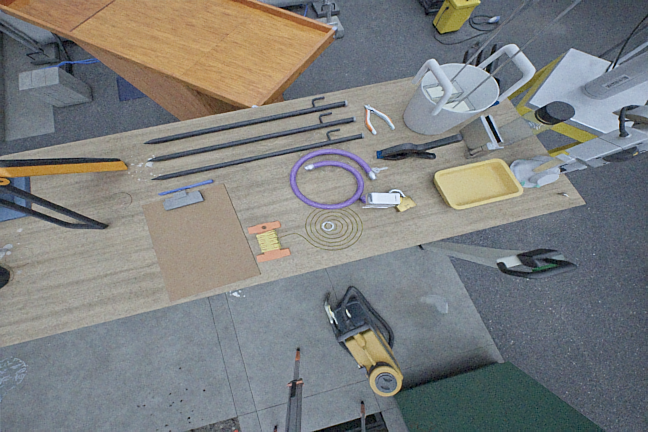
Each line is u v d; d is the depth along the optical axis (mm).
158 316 1141
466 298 1170
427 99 351
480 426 747
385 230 401
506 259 692
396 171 432
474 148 427
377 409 1039
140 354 1095
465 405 831
